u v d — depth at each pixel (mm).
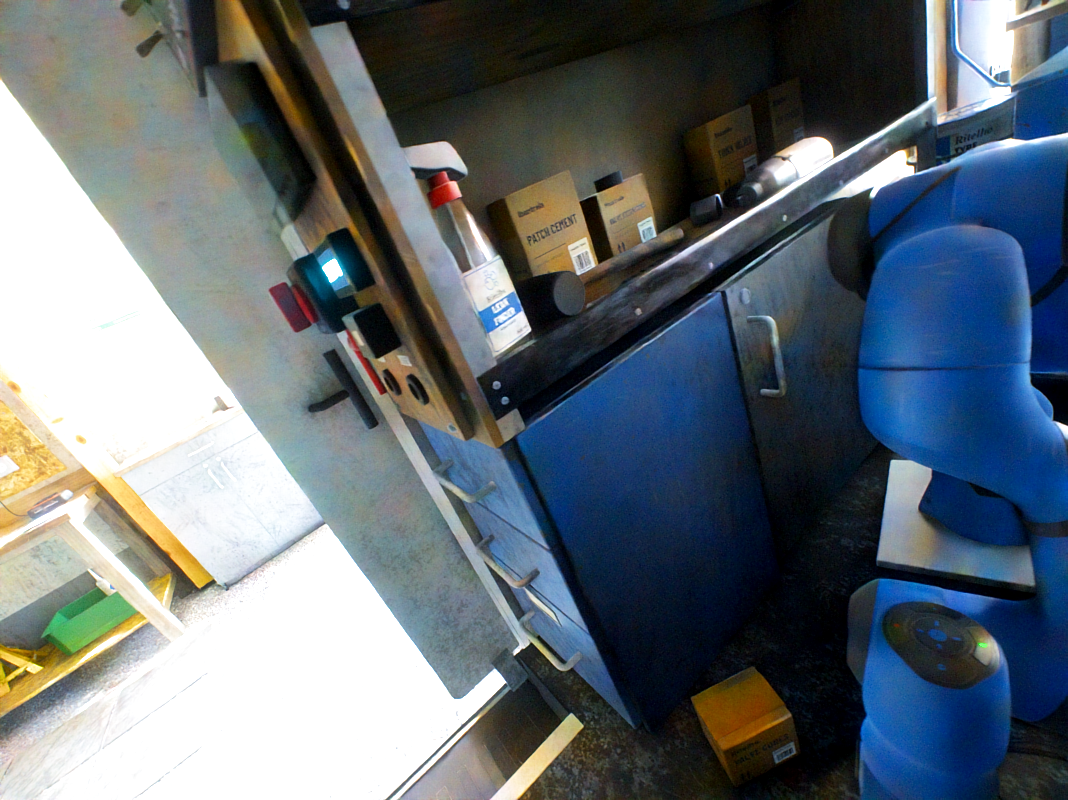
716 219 797
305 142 350
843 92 952
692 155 897
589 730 732
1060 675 353
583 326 490
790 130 988
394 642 1873
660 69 839
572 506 529
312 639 2098
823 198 702
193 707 2006
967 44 1463
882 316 384
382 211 366
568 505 525
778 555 819
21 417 2526
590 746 711
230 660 2213
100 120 585
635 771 659
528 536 568
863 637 415
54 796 1866
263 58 325
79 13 554
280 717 1765
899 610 374
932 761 341
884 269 386
